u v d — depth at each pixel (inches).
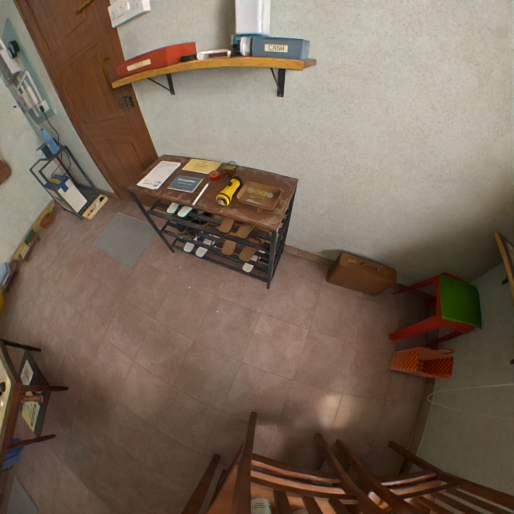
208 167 30.32
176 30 12.24
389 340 38.68
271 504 11.20
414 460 16.19
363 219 31.38
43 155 33.25
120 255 47.94
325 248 43.12
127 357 34.67
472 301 25.09
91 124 29.76
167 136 29.53
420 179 20.40
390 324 40.72
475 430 11.84
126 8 7.22
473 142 12.12
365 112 16.91
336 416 30.48
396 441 25.37
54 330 34.15
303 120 20.88
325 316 42.07
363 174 24.21
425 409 26.95
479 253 23.40
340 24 9.27
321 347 38.46
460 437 13.76
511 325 15.15
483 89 6.82
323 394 33.17
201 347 37.71
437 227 24.97
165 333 38.61
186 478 21.37
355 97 15.90
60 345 32.43
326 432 28.69
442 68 8.17
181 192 27.17
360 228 33.50
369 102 15.69
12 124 22.66
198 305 42.52
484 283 25.27
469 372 20.92
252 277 43.92
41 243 49.64
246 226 32.66
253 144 26.69
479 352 20.68
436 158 16.83
